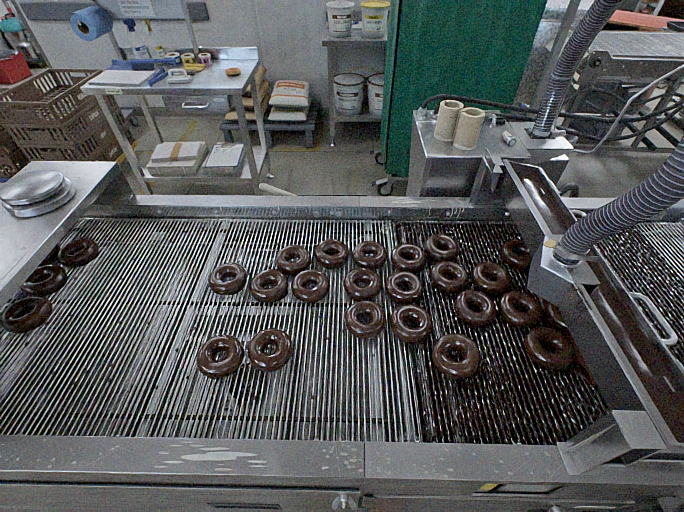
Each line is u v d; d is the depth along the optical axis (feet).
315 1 9.345
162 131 11.068
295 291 2.643
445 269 2.798
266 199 3.354
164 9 6.627
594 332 1.850
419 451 1.811
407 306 2.520
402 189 8.766
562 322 2.429
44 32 10.007
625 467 1.609
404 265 2.817
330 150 10.162
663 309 2.619
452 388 2.196
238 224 3.456
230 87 6.218
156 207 3.321
